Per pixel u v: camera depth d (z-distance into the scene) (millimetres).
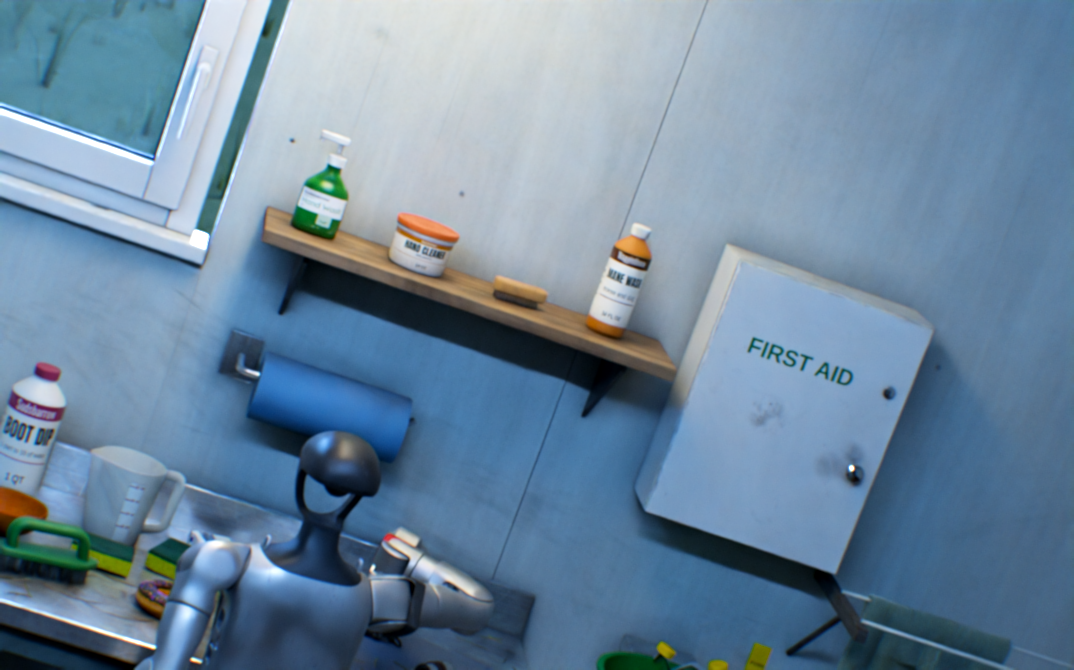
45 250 3994
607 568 4218
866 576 4264
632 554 4215
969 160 4096
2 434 3902
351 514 4152
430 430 4128
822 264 4118
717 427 4013
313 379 3955
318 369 3983
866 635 3935
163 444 4093
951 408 4202
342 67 3964
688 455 4020
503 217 4049
